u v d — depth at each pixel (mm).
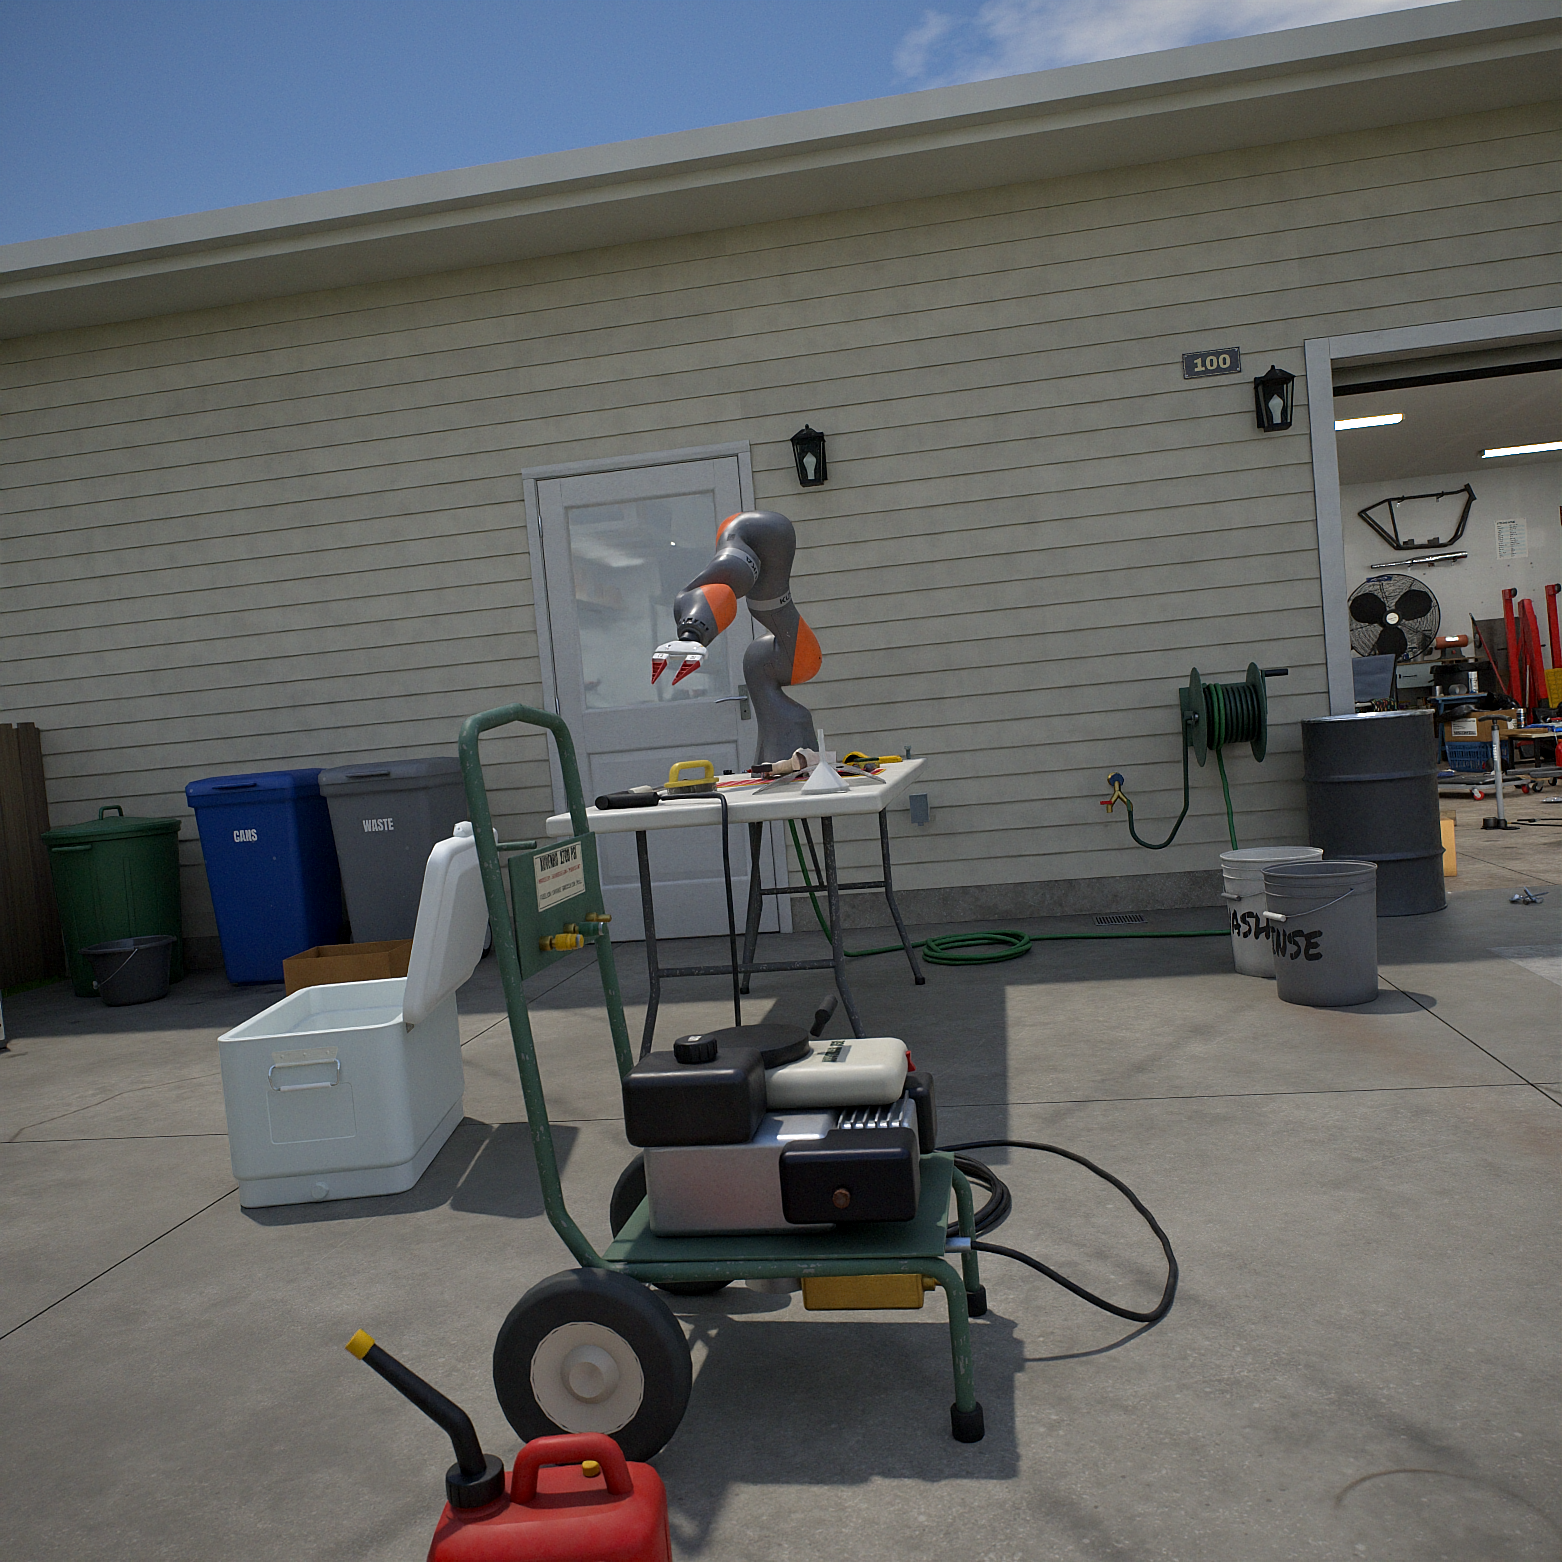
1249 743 5343
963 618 5506
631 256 5645
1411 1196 2259
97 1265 2484
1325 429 5214
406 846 5341
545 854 1811
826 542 5575
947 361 5450
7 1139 3442
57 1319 2248
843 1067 1798
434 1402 1314
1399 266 5148
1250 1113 2768
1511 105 5045
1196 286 5278
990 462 5447
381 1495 1623
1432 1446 1531
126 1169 3082
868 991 4332
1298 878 3595
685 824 2842
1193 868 5405
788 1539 1464
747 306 5572
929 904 5594
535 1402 1625
